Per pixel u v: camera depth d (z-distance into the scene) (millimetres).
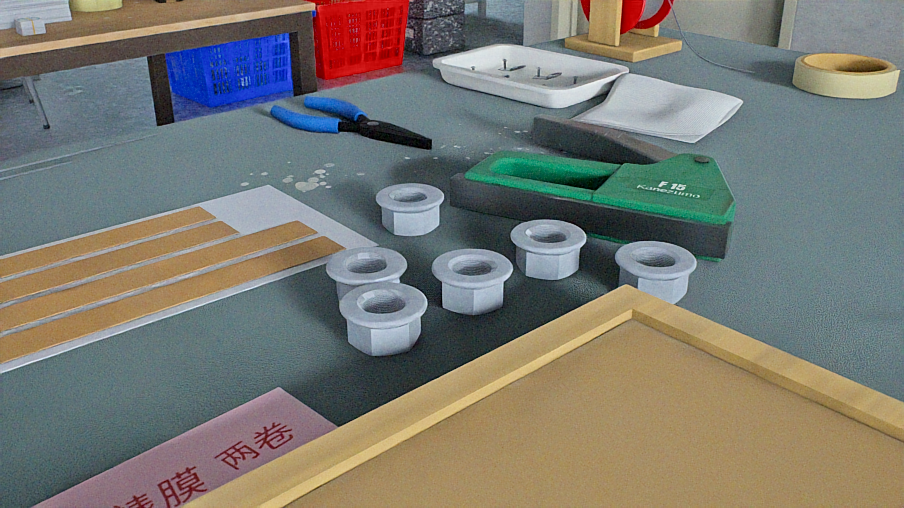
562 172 598
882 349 439
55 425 386
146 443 375
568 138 690
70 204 614
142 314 471
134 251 542
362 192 632
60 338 449
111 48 1638
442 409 361
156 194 630
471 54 927
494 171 598
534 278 510
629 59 977
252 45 3906
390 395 406
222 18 1761
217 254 537
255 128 769
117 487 349
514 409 369
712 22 3219
